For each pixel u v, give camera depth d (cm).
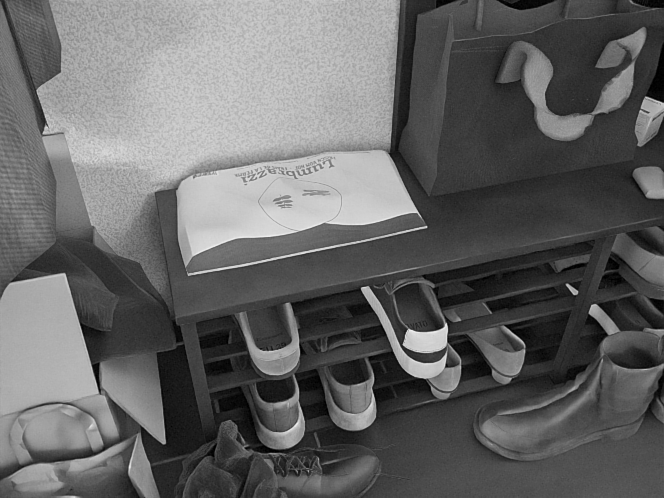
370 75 100.1
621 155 104.3
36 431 80.0
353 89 100.9
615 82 87.9
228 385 93.9
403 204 93.2
